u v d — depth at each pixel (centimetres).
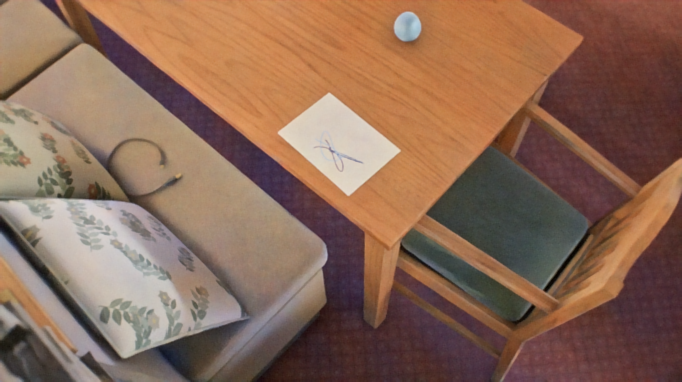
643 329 173.0
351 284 183.4
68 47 177.6
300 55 131.1
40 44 176.4
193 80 128.7
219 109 124.7
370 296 153.9
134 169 152.5
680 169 104.9
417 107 123.4
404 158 117.5
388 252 124.3
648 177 198.4
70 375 50.9
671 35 230.1
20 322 52.1
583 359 169.6
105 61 173.3
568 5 238.7
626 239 103.7
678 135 206.5
